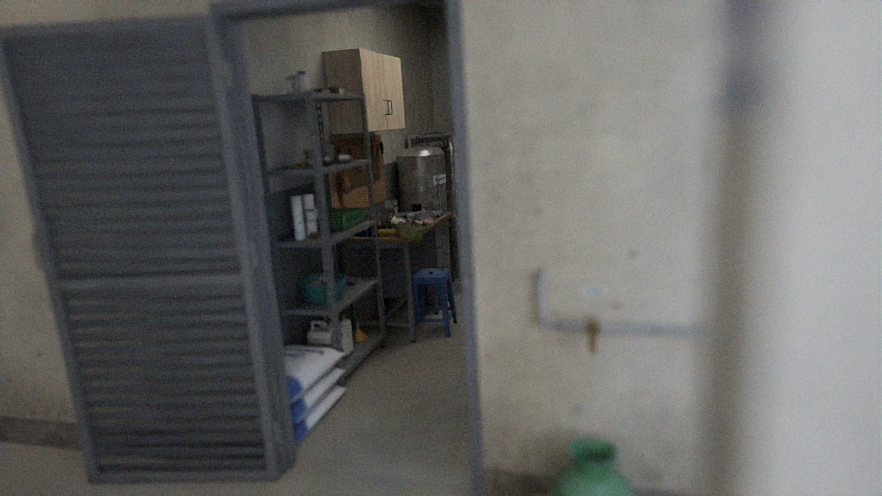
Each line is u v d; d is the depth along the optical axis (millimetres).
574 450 2099
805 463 461
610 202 1995
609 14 1863
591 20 1881
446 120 6395
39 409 3031
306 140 3743
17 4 2488
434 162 5005
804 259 428
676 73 1848
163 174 2487
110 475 2699
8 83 2320
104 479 2707
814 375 444
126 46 2271
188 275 2440
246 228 2385
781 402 456
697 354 2032
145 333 2533
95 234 2467
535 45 1946
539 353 2195
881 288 419
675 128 1885
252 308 2446
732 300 551
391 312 4419
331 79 3959
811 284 430
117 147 2343
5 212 2782
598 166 1978
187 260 2557
